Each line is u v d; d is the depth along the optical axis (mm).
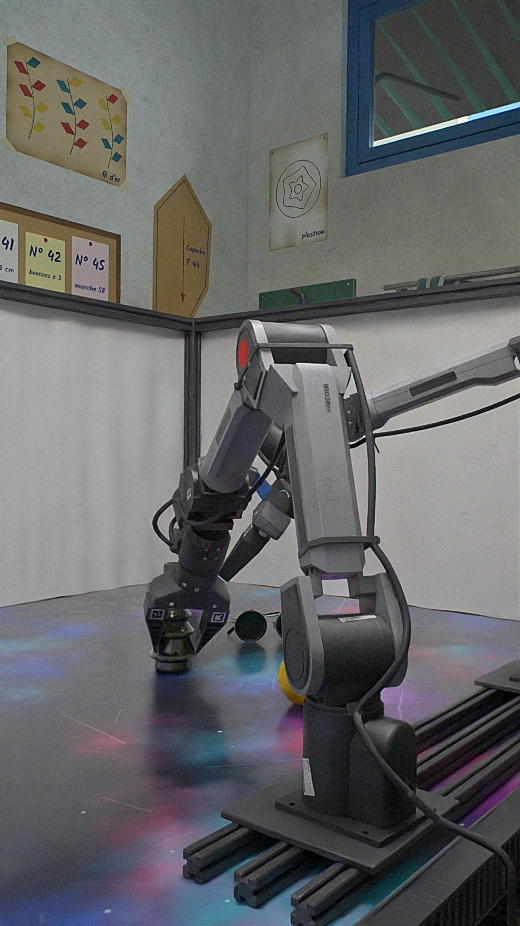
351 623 633
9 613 1539
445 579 1611
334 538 651
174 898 560
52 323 1695
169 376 1963
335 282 2694
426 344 1633
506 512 1527
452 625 1468
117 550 1837
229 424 864
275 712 965
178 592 1054
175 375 1976
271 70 2885
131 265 2537
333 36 2716
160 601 1058
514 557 1519
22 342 1639
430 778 752
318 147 2757
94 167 2418
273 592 1799
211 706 986
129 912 543
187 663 1142
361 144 2684
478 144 2393
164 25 2626
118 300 2481
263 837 634
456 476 1597
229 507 975
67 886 575
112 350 1821
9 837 647
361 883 566
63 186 2335
